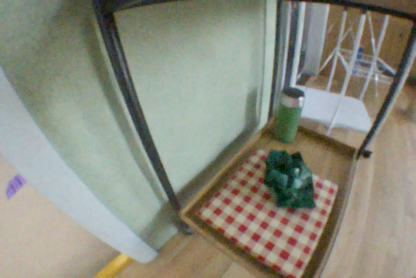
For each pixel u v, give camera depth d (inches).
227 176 22.22
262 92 28.10
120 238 15.15
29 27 5.51
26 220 25.57
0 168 38.40
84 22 7.42
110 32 7.05
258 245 14.82
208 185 20.22
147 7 9.64
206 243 23.00
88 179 11.32
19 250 20.67
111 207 13.85
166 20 11.10
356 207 23.24
